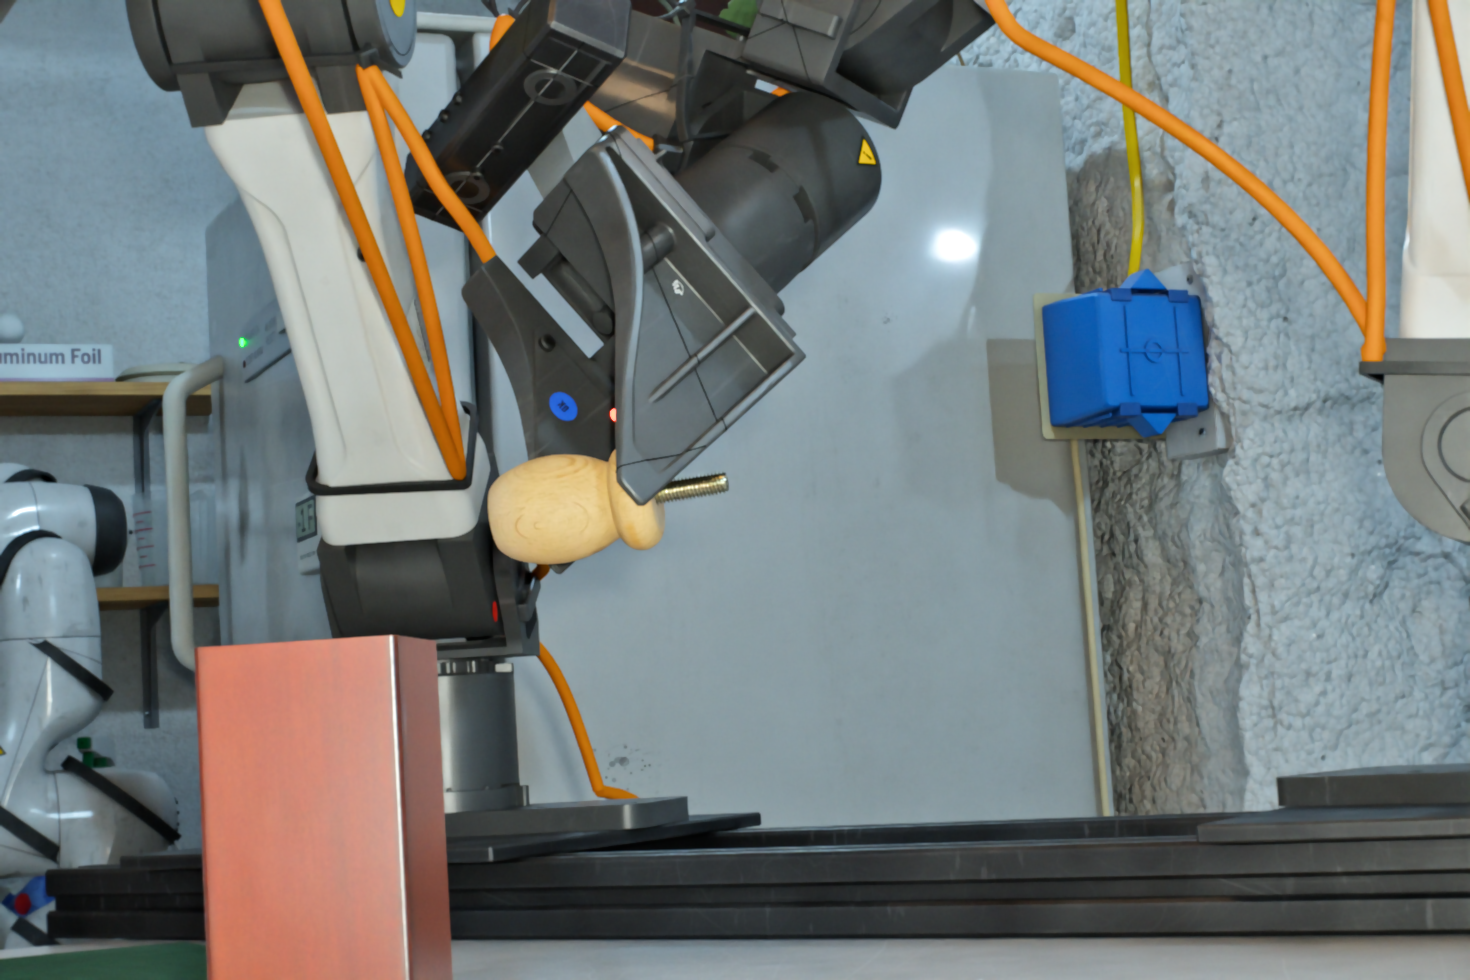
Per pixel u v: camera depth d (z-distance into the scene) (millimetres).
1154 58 1875
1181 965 665
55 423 3303
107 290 3354
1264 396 1755
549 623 1690
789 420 1788
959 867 781
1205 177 1769
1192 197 1761
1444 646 1812
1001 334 1875
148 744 3307
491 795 974
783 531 1776
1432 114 766
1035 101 1915
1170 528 1874
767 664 1758
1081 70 784
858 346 1820
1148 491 1909
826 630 1781
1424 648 1810
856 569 1798
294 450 1952
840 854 805
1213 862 735
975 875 778
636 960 775
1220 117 1779
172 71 824
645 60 893
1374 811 734
